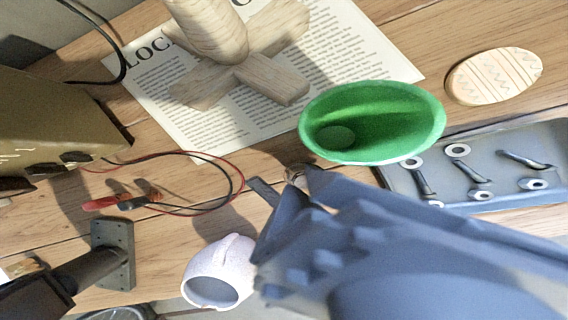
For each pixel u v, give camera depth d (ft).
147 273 0.900
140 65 0.743
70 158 0.579
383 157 0.363
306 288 0.178
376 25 0.607
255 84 0.588
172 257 0.862
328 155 0.356
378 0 0.590
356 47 0.609
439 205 0.610
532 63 0.529
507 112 0.576
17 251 1.029
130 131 0.805
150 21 0.722
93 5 0.689
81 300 1.000
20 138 0.459
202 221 0.809
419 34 0.585
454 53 0.577
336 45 0.618
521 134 0.570
